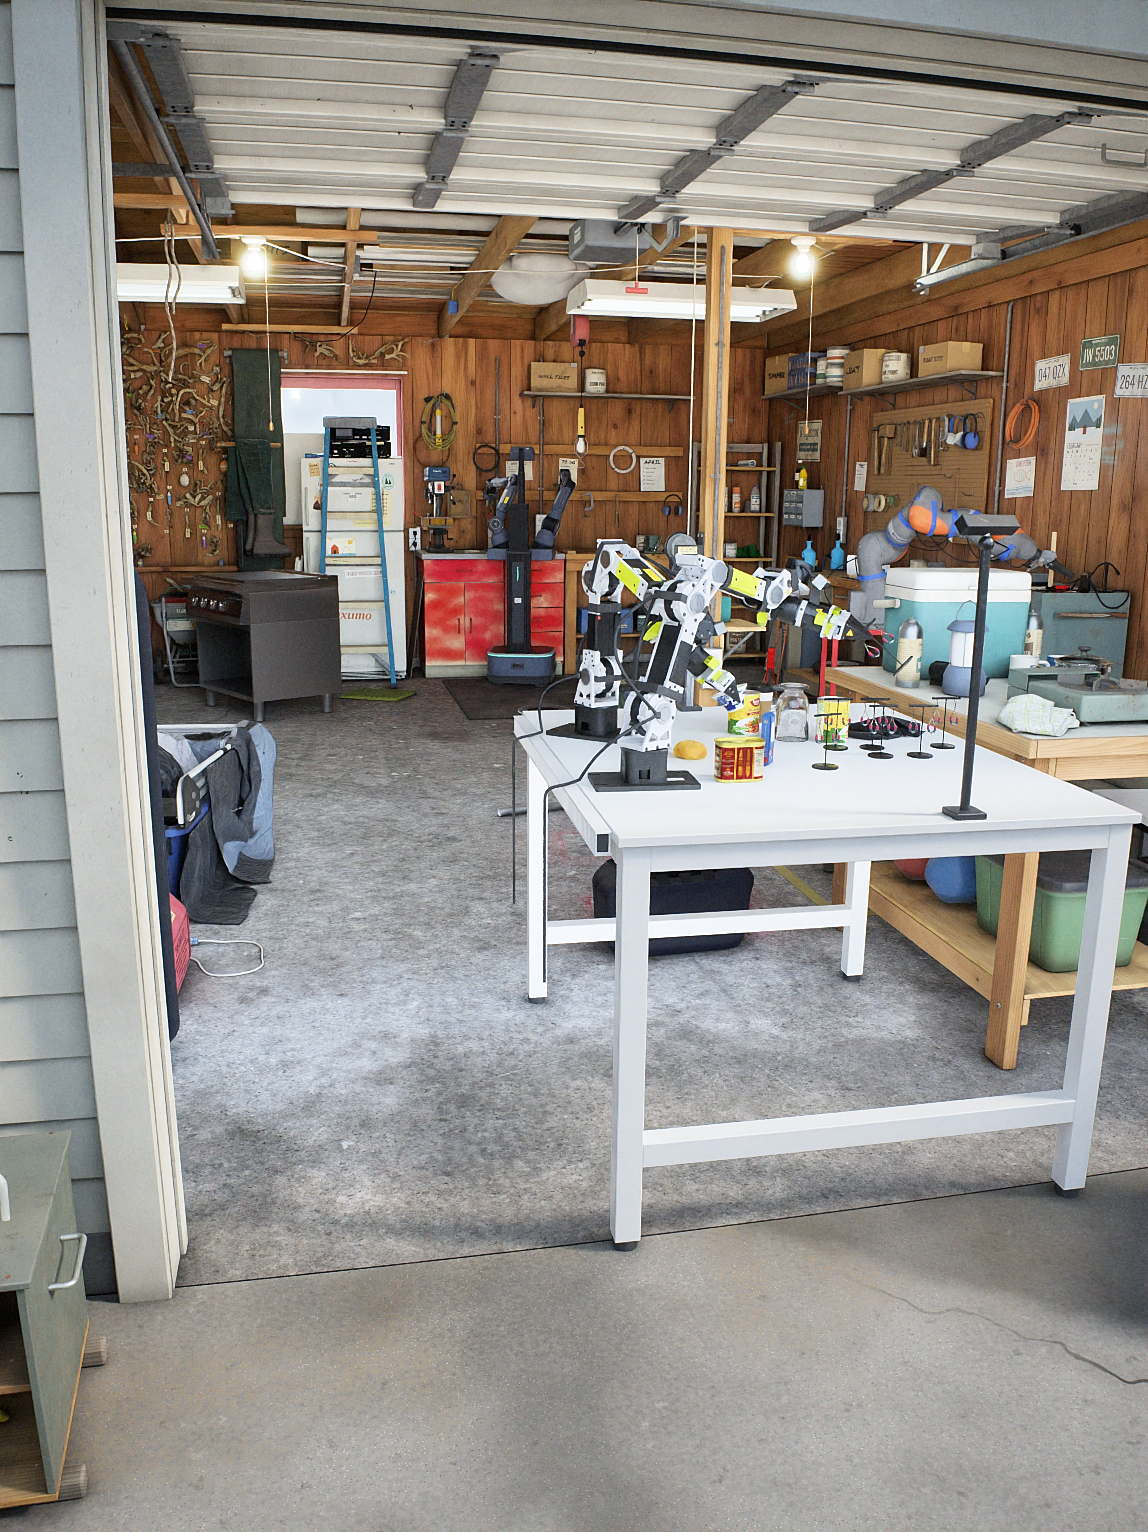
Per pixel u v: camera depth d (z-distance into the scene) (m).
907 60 1.954
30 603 1.783
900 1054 3.002
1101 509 5.536
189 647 9.164
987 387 6.456
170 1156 2.122
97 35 1.703
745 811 2.178
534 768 3.134
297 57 2.479
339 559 8.329
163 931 2.781
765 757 2.530
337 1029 3.116
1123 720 2.851
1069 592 5.414
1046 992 2.892
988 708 3.072
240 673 7.933
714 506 5.163
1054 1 1.854
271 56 2.469
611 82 2.633
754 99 2.710
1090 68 1.971
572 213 3.968
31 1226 1.593
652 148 3.176
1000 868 3.134
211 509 8.968
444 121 2.852
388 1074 2.877
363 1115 2.684
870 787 2.365
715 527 5.179
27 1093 1.951
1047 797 2.299
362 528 8.527
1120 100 2.137
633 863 2.031
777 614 2.553
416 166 3.348
